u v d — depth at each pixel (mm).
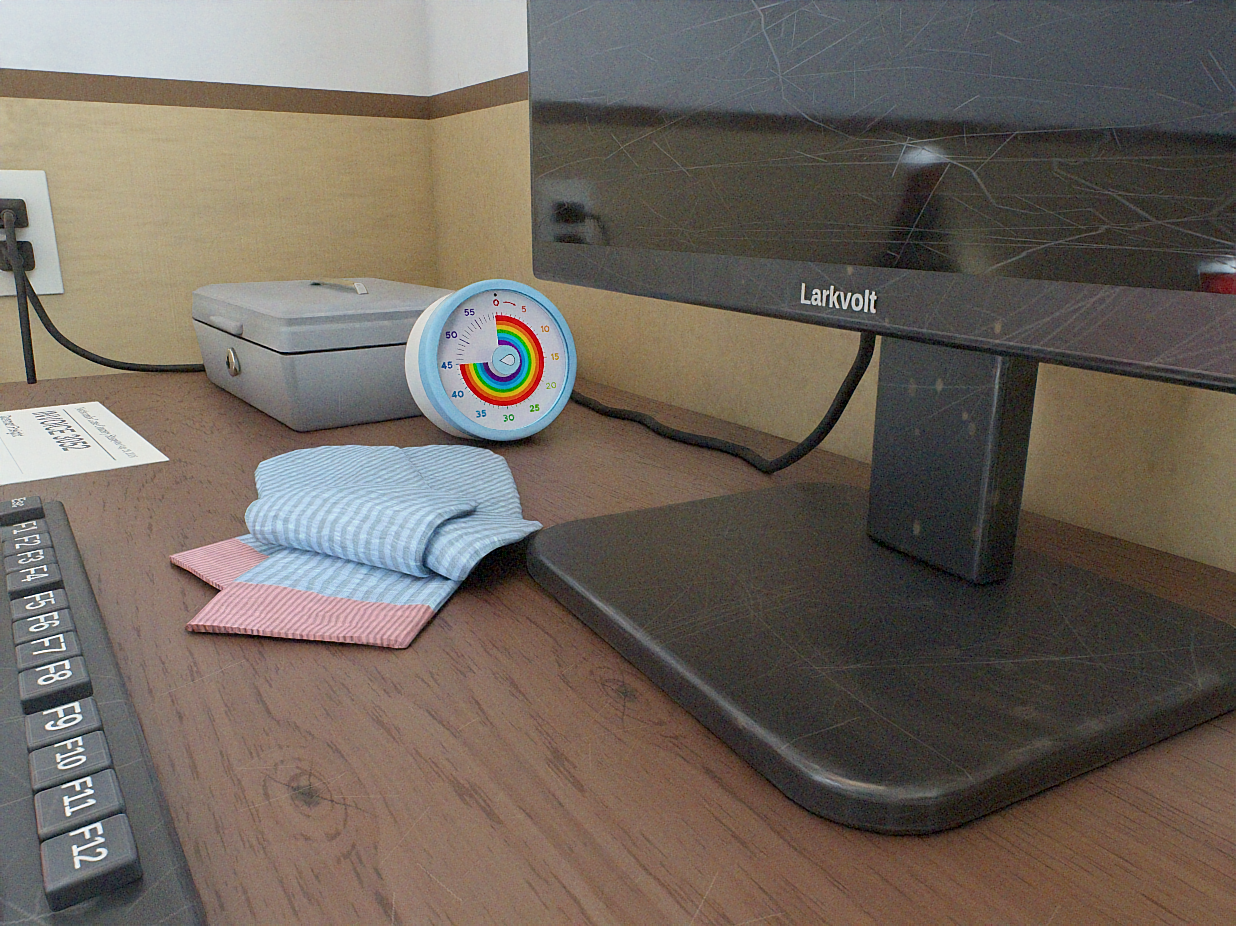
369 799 236
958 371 327
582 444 590
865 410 561
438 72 1019
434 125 1047
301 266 1017
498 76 901
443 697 285
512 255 929
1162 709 256
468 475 506
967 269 259
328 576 357
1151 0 206
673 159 383
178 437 606
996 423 317
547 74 476
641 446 586
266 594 340
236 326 659
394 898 202
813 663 277
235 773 247
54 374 916
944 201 263
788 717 248
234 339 682
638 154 407
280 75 964
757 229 340
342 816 229
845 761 228
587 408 696
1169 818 229
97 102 884
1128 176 216
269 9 944
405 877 209
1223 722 272
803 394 604
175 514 454
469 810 232
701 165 366
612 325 789
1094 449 441
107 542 416
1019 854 216
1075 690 262
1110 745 247
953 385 330
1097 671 273
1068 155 228
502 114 904
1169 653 284
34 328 899
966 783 222
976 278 258
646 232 410
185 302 964
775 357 622
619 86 414
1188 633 297
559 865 212
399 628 322
